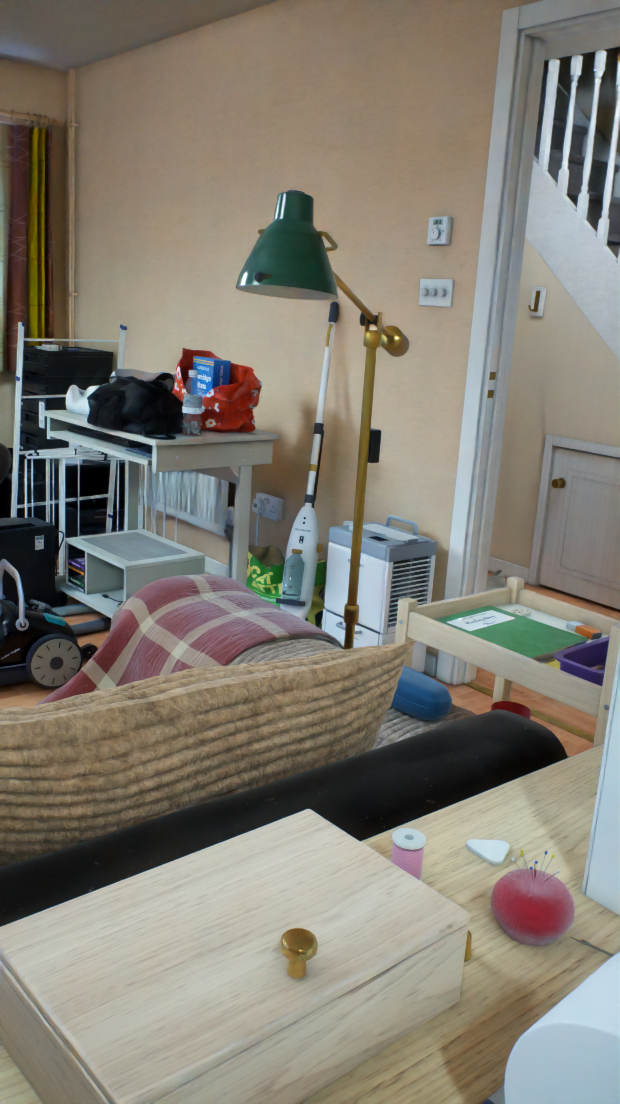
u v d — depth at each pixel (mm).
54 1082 538
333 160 3383
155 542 3662
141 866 815
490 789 967
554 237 4160
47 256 4952
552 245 4172
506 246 2855
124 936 599
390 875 682
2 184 4739
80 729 858
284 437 3779
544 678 1355
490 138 2817
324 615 3257
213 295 4061
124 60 4428
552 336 4226
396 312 3220
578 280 4089
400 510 3308
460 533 3079
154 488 4474
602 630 1602
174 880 660
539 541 4387
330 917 631
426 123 3024
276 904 641
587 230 4028
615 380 4003
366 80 3212
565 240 4118
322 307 3515
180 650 1568
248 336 3895
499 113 2780
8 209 4801
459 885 799
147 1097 482
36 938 592
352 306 3388
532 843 870
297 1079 561
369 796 965
